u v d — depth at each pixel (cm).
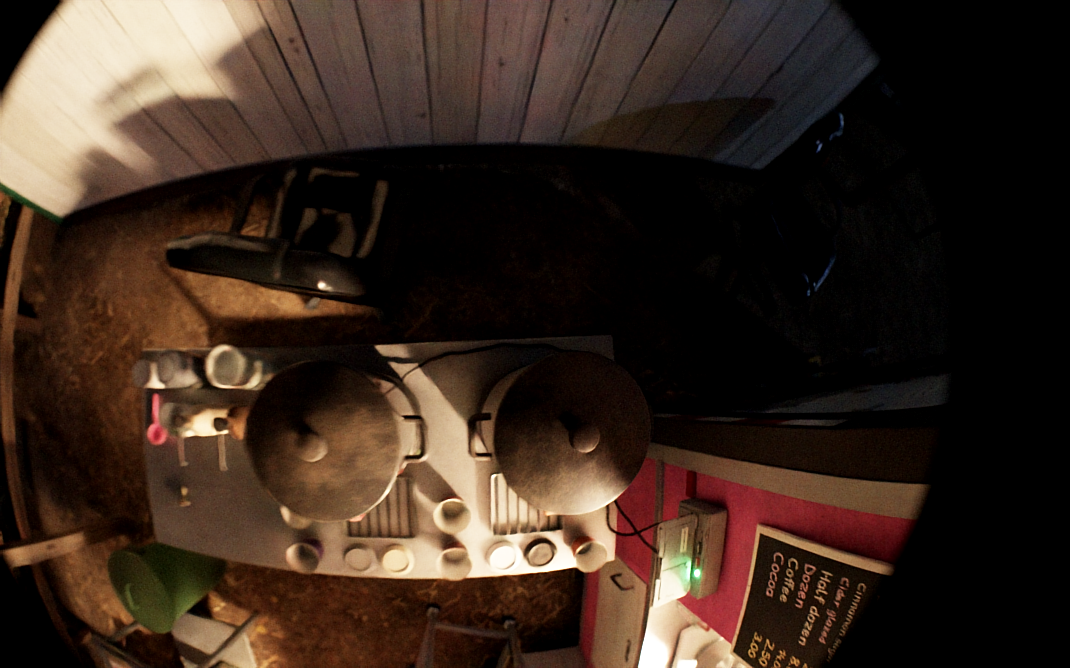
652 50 114.7
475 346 101.3
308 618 165.5
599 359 56.9
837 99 103.9
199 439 97.1
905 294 193.9
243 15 92.4
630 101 147.1
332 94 142.0
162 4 74.4
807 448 42.6
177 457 96.1
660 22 100.0
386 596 168.6
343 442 53.9
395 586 169.6
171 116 132.4
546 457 53.9
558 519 92.5
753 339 188.1
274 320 189.5
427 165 202.1
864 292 193.3
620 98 146.0
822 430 39.8
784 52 93.0
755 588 44.2
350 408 55.2
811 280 137.3
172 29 87.1
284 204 141.5
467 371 100.4
